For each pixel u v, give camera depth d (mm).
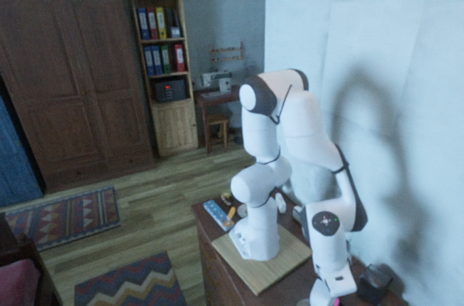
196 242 2323
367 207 983
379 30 793
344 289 679
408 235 858
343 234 674
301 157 717
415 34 707
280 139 1408
